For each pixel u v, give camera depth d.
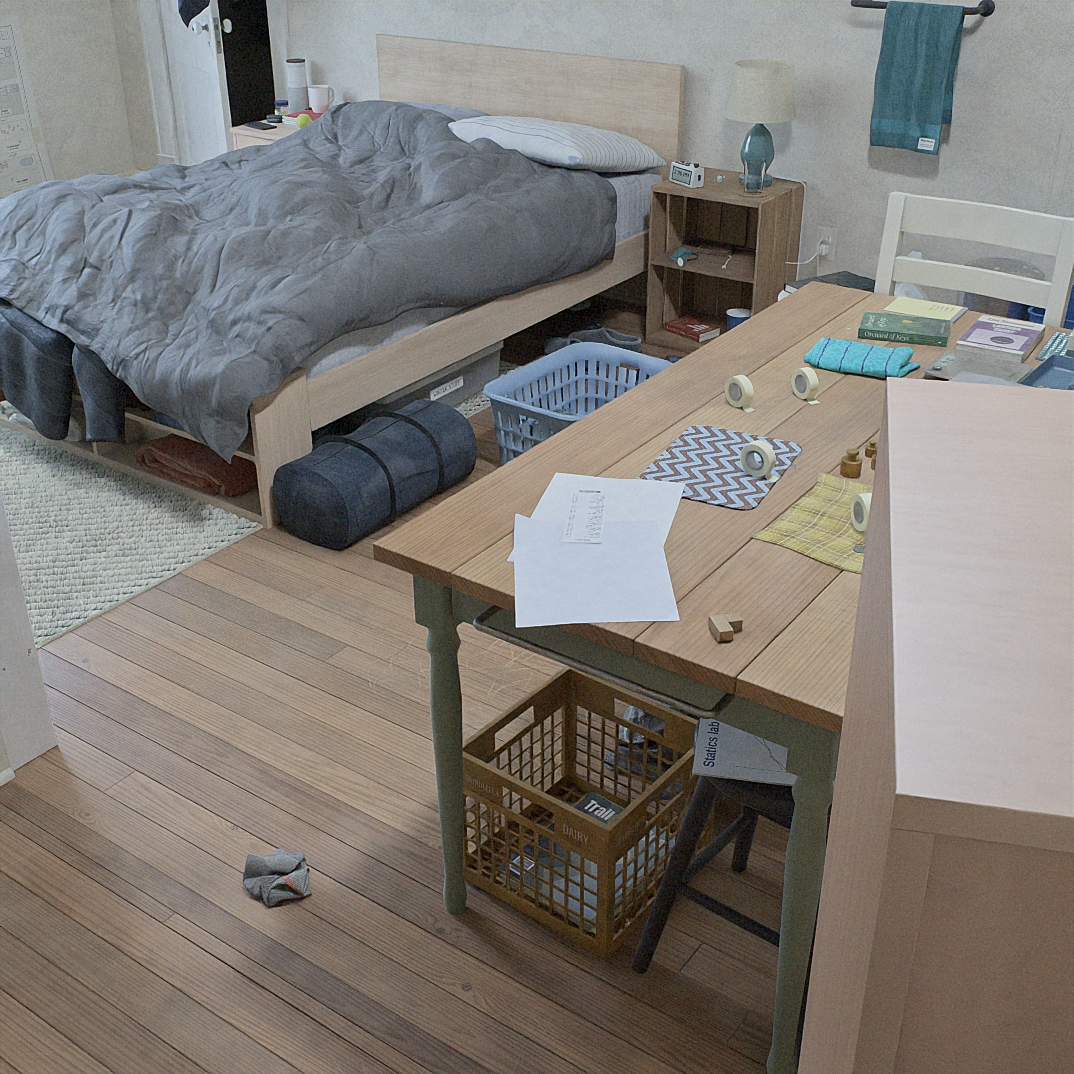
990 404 0.939
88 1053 2.042
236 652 3.019
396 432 3.575
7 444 4.026
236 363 3.333
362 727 2.766
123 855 2.430
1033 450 0.871
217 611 3.176
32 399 3.816
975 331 2.635
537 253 4.113
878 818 0.646
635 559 1.885
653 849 2.371
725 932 2.250
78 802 2.563
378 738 2.732
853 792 0.875
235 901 2.325
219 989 2.150
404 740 2.726
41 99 6.122
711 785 1.991
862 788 0.788
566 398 4.060
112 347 3.507
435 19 5.218
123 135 6.540
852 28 4.275
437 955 2.211
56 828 2.497
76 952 2.223
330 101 5.635
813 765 1.669
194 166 4.697
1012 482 0.830
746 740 1.982
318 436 4.066
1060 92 3.986
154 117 6.374
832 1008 0.865
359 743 2.718
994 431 0.898
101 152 6.463
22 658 2.587
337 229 3.796
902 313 2.786
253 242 3.598
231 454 3.336
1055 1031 0.625
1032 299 2.753
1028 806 0.560
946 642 0.671
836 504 2.027
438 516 2.008
